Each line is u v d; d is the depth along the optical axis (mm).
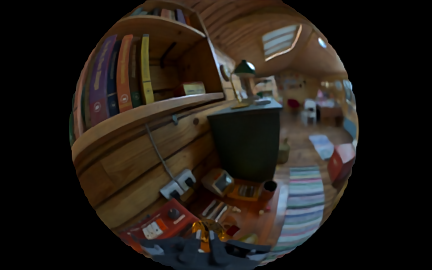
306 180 610
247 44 751
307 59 1037
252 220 200
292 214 351
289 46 820
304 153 1055
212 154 576
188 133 427
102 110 56
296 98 3109
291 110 3527
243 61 378
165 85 320
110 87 72
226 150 540
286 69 2807
